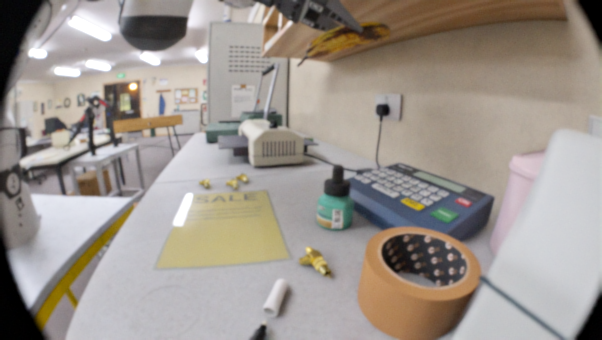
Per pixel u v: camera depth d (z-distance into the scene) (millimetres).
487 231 286
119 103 6582
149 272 191
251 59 1384
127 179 2930
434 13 334
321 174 548
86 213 346
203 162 617
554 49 205
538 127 265
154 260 210
